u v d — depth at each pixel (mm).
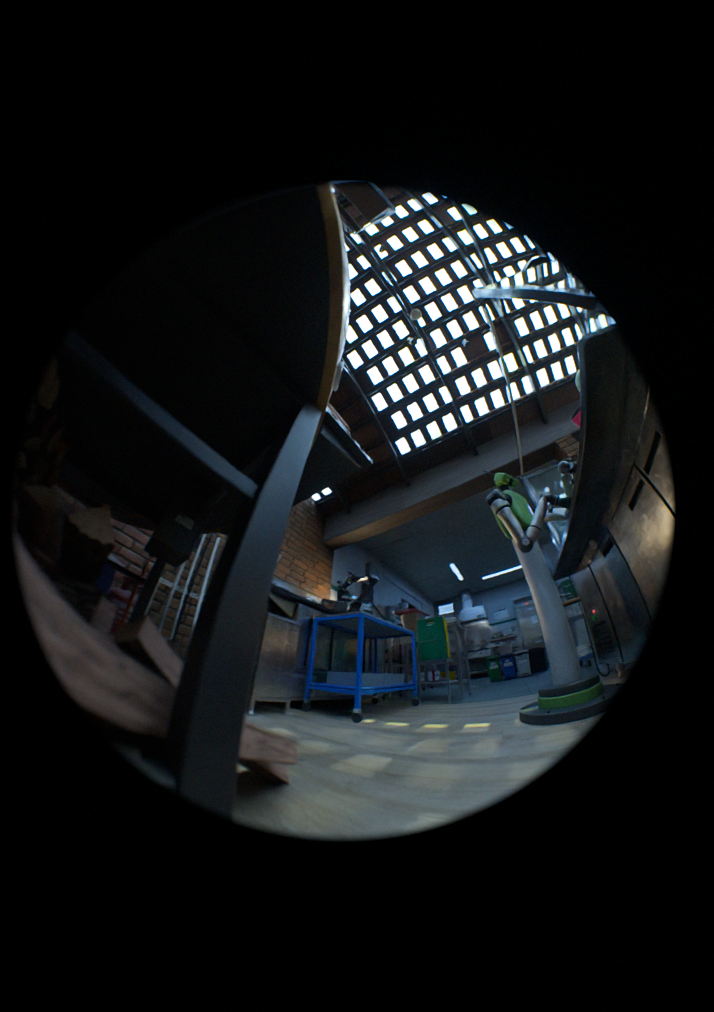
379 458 3102
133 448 694
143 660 203
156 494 910
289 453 397
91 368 148
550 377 1871
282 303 375
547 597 867
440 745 572
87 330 321
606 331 233
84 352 138
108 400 522
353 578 1953
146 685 138
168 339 411
